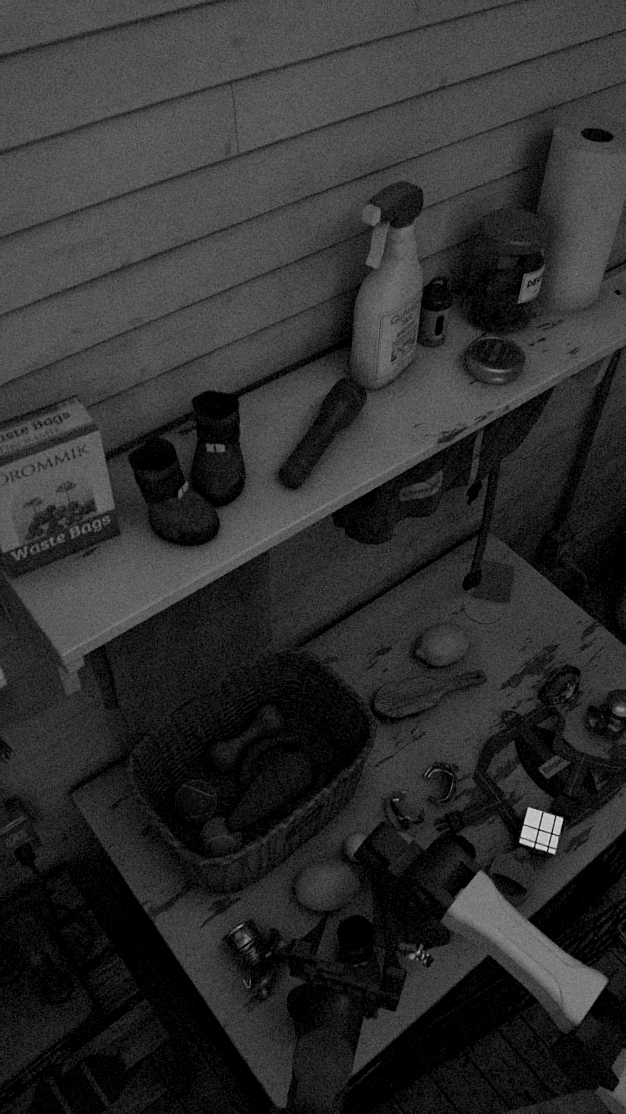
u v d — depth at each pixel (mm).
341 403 1073
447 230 1204
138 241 907
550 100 1170
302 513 1012
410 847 1108
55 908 1560
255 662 1435
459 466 1363
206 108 864
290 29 865
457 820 1444
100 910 1848
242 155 929
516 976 1007
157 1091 1638
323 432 1053
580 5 1097
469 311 1241
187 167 887
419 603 1726
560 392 1708
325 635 1675
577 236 1182
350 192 1055
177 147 868
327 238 1072
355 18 903
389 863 1098
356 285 1155
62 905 1557
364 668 1630
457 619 1703
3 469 843
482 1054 1793
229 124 889
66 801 1486
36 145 783
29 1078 1340
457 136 1103
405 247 1033
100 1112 1355
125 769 1310
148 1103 1624
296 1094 802
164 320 1001
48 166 799
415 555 1741
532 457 1808
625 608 2364
